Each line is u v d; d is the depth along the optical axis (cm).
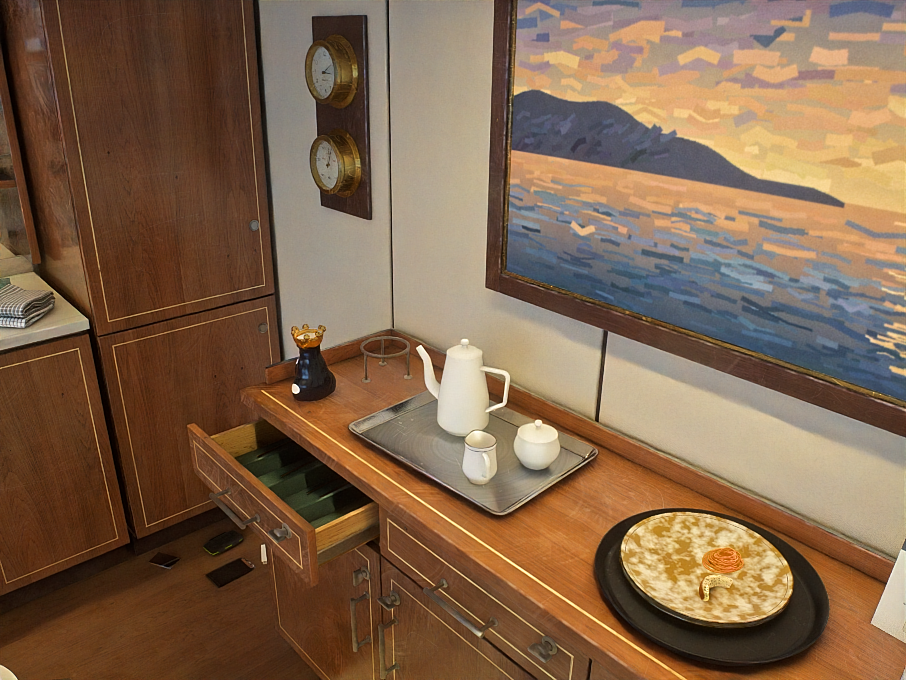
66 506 220.7
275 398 172.5
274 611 202.6
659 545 121.3
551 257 151.8
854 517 118.8
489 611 124.0
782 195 112.8
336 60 181.8
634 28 124.2
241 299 241.4
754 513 130.5
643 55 124.3
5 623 218.8
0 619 220.2
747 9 109.2
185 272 225.2
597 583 115.6
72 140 191.9
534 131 146.6
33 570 219.1
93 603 228.4
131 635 216.6
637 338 138.8
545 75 140.9
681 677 98.2
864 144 102.0
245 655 211.0
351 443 154.2
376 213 196.6
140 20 194.3
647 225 132.6
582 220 143.4
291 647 214.3
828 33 101.6
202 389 241.4
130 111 199.8
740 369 124.2
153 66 200.3
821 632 102.6
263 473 168.2
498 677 127.1
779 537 122.8
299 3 198.7
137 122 202.0
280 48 211.4
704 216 123.7
